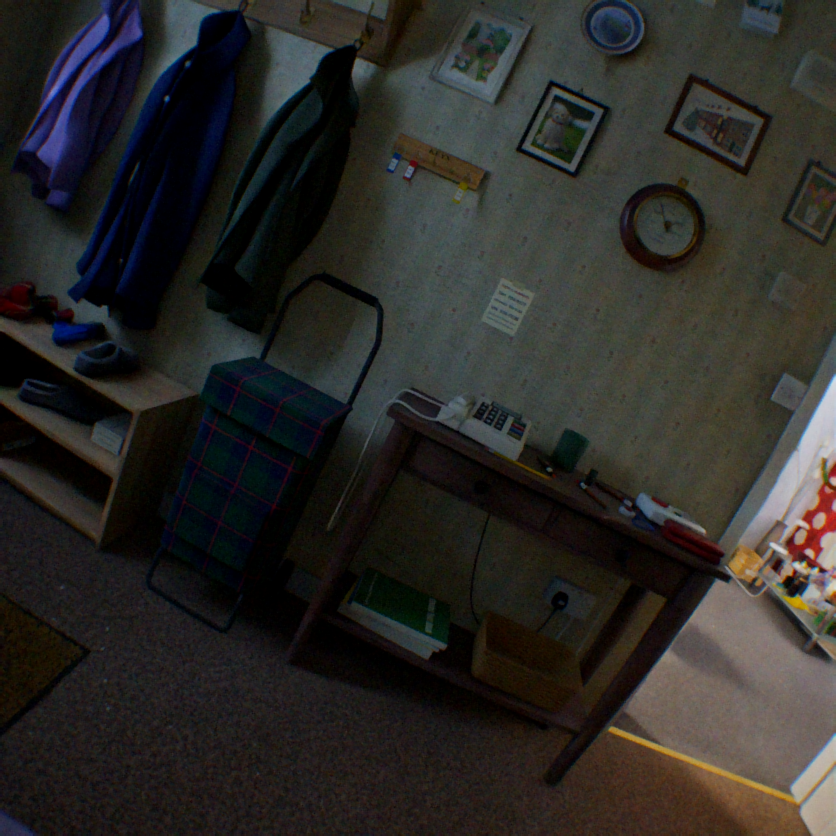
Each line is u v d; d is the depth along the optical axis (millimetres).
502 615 1628
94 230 1505
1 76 1502
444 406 1278
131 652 1173
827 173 1326
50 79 1435
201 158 1482
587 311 1479
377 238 1527
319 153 1378
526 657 1540
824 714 2445
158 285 1521
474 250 1497
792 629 3623
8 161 1653
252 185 1380
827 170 1322
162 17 1517
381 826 1037
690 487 1503
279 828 936
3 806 730
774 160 1352
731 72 1334
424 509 1614
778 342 1417
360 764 1179
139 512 1594
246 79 1512
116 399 1354
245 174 1393
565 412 1523
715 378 1455
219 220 1580
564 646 1530
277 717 1207
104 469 1395
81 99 1437
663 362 1469
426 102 1458
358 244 1536
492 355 1529
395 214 1511
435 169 1467
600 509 1220
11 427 1507
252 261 1397
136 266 1447
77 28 1557
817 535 4455
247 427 1273
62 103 1456
